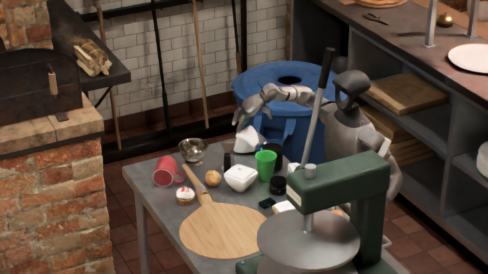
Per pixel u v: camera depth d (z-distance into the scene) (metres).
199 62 5.342
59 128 3.324
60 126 3.337
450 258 4.374
